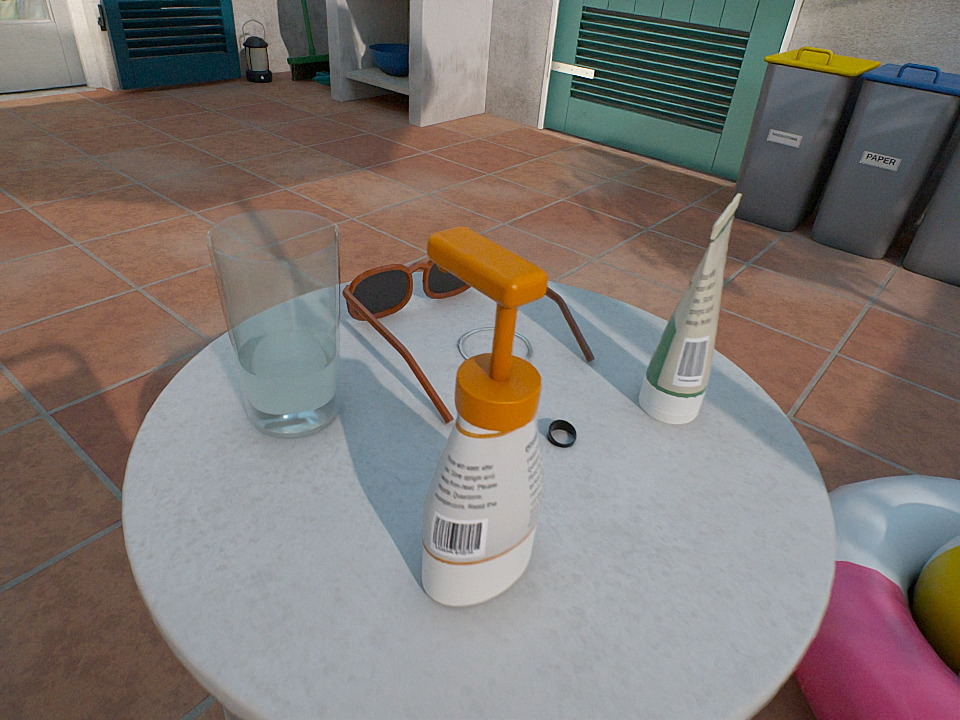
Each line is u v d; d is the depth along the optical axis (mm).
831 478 1032
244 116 2527
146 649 719
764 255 1755
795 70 1705
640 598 307
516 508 270
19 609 748
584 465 380
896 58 1827
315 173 2043
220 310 1323
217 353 448
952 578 683
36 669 692
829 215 1801
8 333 1203
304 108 2691
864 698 616
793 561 332
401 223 1761
